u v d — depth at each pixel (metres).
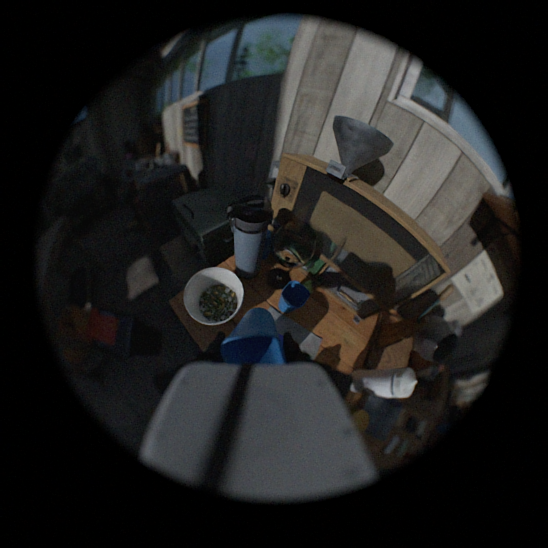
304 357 0.102
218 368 0.067
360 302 0.376
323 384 0.059
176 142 0.906
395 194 0.303
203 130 0.606
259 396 0.050
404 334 0.261
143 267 1.117
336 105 0.242
